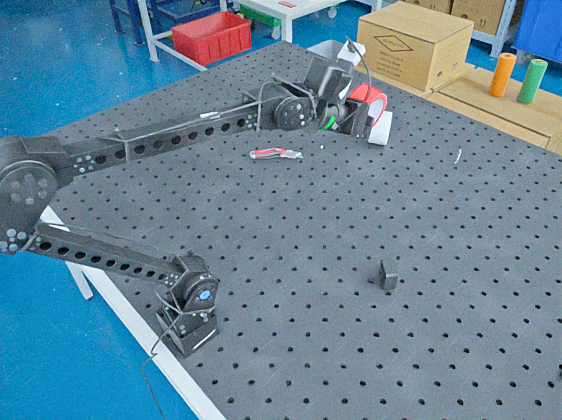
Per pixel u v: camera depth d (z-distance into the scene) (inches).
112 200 51.39
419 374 35.63
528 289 41.39
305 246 45.74
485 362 36.26
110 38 164.27
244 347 37.61
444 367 36.02
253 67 75.15
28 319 77.27
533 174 53.46
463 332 38.28
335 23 170.88
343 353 37.06
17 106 129.82
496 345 37.34
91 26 172.96
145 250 45.72
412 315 39.59
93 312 78.08
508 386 34.79
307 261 44.29
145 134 24.66
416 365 36.42
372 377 35.51
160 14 168.99
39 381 69.11
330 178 53.58
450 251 44.91
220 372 36.04
